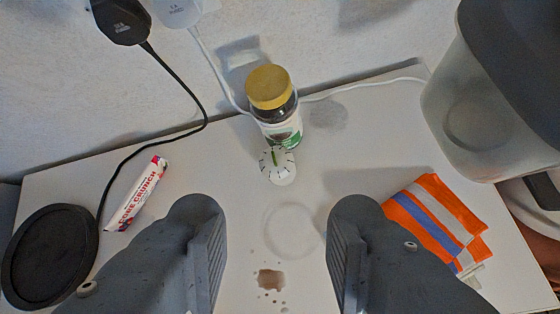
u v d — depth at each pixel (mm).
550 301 280
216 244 107
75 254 395
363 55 392
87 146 476
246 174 404
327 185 372
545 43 128
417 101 391
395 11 323
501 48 134
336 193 366
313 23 313
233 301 342
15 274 404
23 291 391
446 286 71
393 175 359
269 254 354
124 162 454
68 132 422
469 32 147
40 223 429
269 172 326
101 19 223
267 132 338
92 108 377
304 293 329
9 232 494
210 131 446
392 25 345
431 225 311
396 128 382
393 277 78
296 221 362
